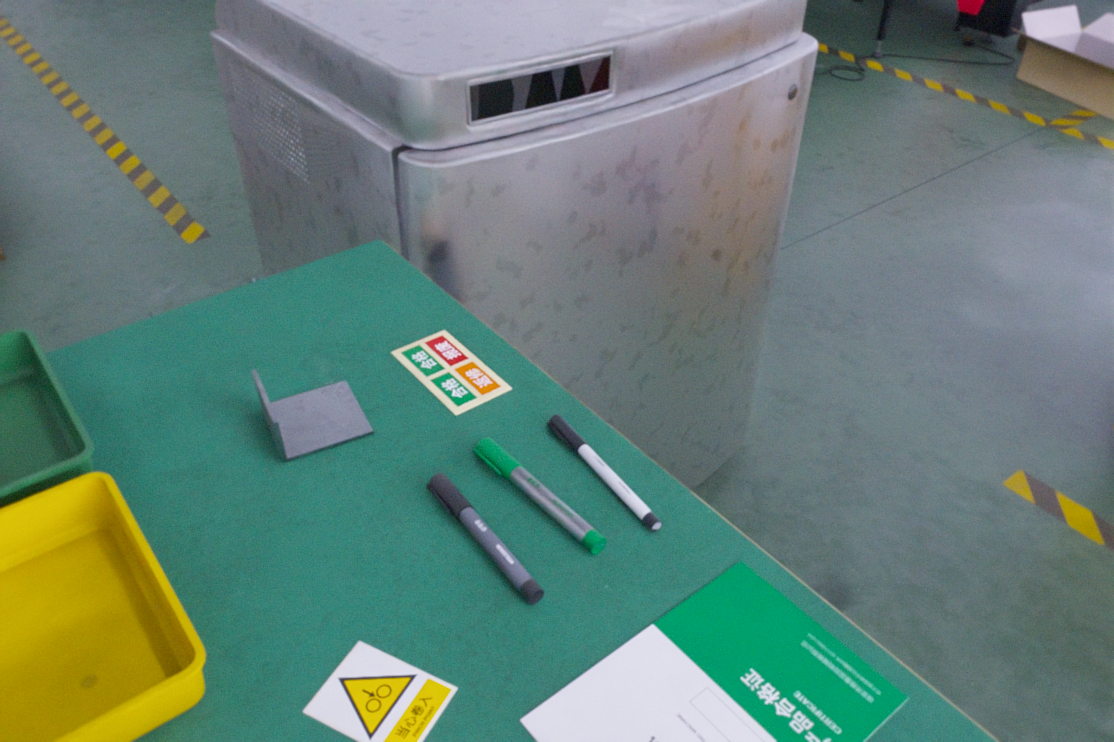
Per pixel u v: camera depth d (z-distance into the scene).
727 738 0.567
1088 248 2.640
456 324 0.924
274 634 0.627
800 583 0.665
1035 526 1.778
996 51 4.006
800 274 2.513
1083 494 1.849
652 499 0.731
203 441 0.782
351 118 1.142
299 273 0.999
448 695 0.590
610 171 1.180
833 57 3.926
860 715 0.581
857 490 1.853
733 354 1.648
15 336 0.833
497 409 0.819
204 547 0.688
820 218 2.771
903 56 3.928
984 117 3.411
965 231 2.714
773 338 2.272
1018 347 2.250
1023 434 1.993
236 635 0.626
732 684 0.598
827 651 0.618
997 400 2.085
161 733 0.568
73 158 3.063
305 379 0.851
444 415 0.811
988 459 1.929
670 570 0.674
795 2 1.333
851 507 1.815
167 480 0.744
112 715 0.529
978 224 2.749
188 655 0.601
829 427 2.006
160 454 0.768
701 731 0.571
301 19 1.167
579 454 0.770
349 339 0.902
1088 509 1.816
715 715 0.580
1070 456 1.938
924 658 1.538
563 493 0.736
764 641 0.624
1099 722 1.447
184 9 4.395
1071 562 1.707
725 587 0.661
